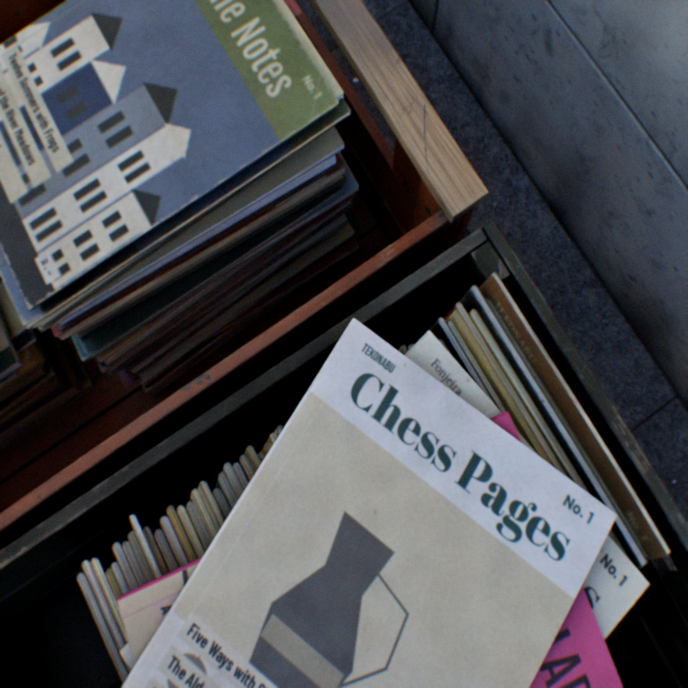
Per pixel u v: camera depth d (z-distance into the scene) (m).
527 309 0.468
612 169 0.975
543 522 0.393
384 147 0.618
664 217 0.918
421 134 0.487
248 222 0.537
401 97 0.494
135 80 0.485
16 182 0.468
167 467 0.464
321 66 0.491
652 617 0.537
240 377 0.490
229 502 0.426
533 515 0.394
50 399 0.667
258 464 0.432
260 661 0.378
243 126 0.474
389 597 0.385
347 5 0.514
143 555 0.422
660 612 0.514
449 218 0.481
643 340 1.127
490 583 0.385
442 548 0.390
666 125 0.821
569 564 0.387
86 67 0.488
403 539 0.392
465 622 0.381
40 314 0.462
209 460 0.532
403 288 0.461
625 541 0.415
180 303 0.585
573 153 1.048
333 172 0.546
